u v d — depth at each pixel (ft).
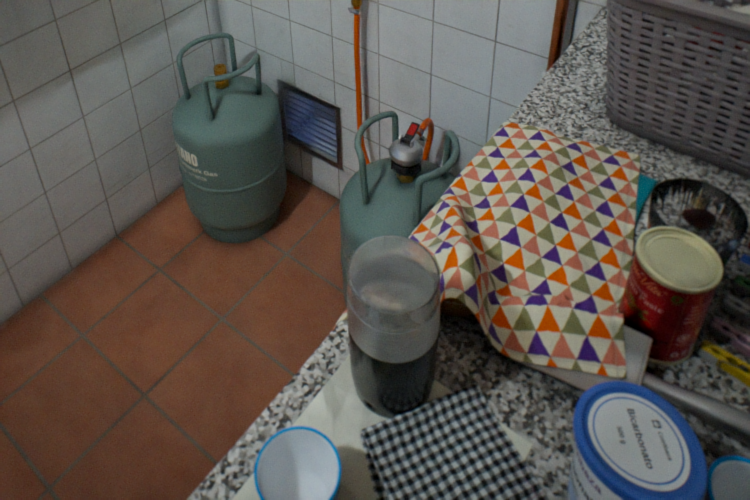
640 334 2.005
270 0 6.010
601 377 2.009
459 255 2.157
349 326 1.858
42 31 5.133
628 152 2.878
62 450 4.671
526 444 1.863
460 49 4.809
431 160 5.511
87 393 5.035
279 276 5.879
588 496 1.515
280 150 6.030
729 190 2.651
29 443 4.724
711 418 1.810
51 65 5.282
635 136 2.965
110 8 5.571
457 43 4.803
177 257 6.124
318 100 6.154
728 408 1.810
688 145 2.812
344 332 2.208
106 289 5.863
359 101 5.577
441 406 1.930
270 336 5.382
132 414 4.878
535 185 2.629
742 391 1.963
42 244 5.718
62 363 5.262
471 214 2.580
